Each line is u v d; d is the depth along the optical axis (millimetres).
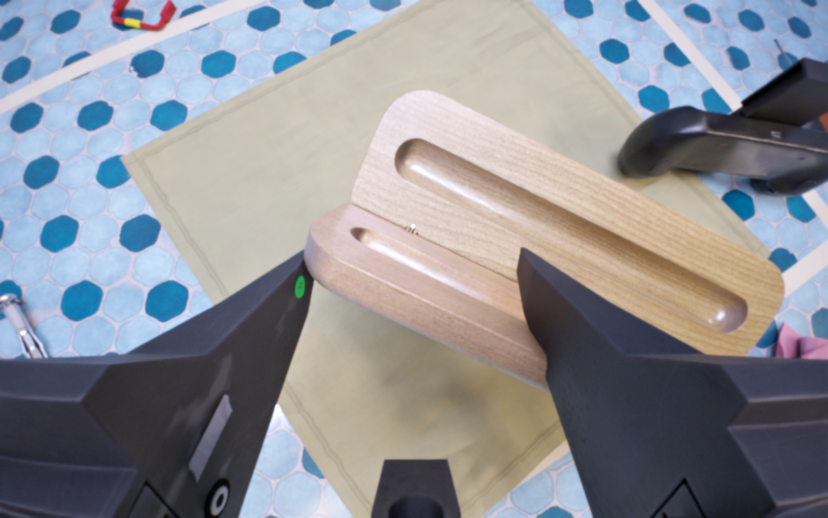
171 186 288
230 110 308
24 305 260
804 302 291
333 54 326
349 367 261
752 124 242
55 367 51
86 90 307
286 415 251
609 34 350
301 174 296
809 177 267
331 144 304
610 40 348
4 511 52
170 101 308
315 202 291
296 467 244
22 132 295
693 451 58
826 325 287
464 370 264
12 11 327
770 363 53
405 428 252
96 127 299
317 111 312
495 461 250
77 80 309
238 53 324
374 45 332
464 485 245
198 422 72
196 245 277
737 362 55
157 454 62
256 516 235
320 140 305
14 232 273
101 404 50
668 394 63
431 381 261
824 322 288
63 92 306
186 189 288
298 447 247
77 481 55
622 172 311
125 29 325
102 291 266
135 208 283
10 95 303
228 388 81
